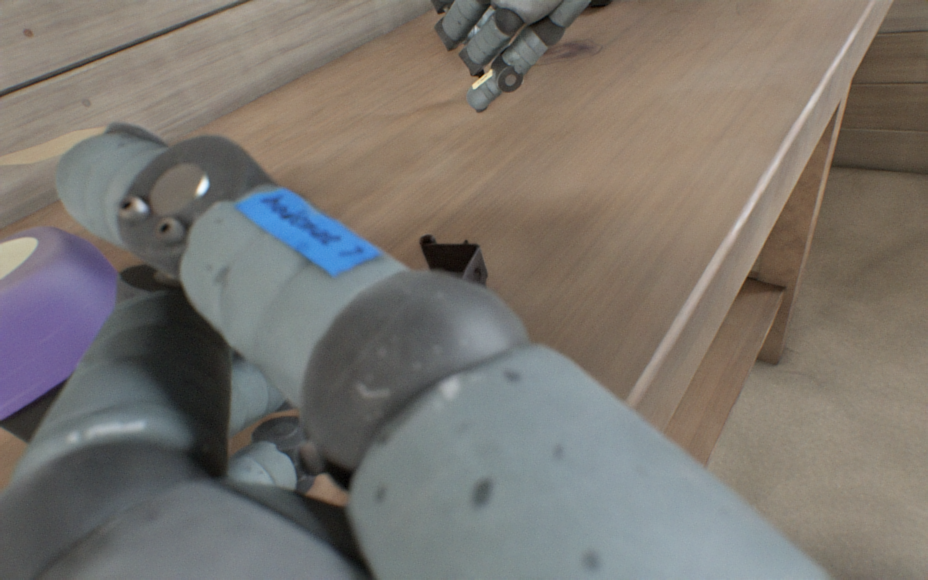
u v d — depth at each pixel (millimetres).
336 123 450
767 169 220
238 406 91
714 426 786
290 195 52
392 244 256
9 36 452
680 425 802
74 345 124
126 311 61
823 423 984
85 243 138
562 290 194
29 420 129
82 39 491
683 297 174
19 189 484
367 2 719
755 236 225
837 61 286
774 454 963
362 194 314
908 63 1333
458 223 255
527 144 307
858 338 1108
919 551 789
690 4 445
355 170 349
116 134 65
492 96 296
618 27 449
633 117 297
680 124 274
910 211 1366
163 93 555
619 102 319
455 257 151
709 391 836
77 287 123
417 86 474
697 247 192
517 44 279
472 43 286
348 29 708
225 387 57
